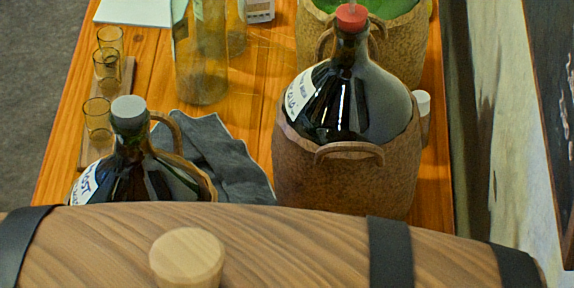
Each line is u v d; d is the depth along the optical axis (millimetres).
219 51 1975
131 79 1904
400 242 864
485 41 1951
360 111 1532
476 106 2058
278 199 1672
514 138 1603
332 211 1594
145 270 816
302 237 857
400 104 1565
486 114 1924
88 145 1788
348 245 855
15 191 2822
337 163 1544
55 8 3361
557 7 1175
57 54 3207
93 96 1872
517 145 1577
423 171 1767
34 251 841
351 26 1490
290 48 1981
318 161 1522
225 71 1901
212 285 781
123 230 859
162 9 2052
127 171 1398
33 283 815
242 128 1835
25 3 3379
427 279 831
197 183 1456
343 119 1532
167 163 1429
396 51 1770
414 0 1765
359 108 1532
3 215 917
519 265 872
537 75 1282
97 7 2065
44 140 2954
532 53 1323
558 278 1253
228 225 866
